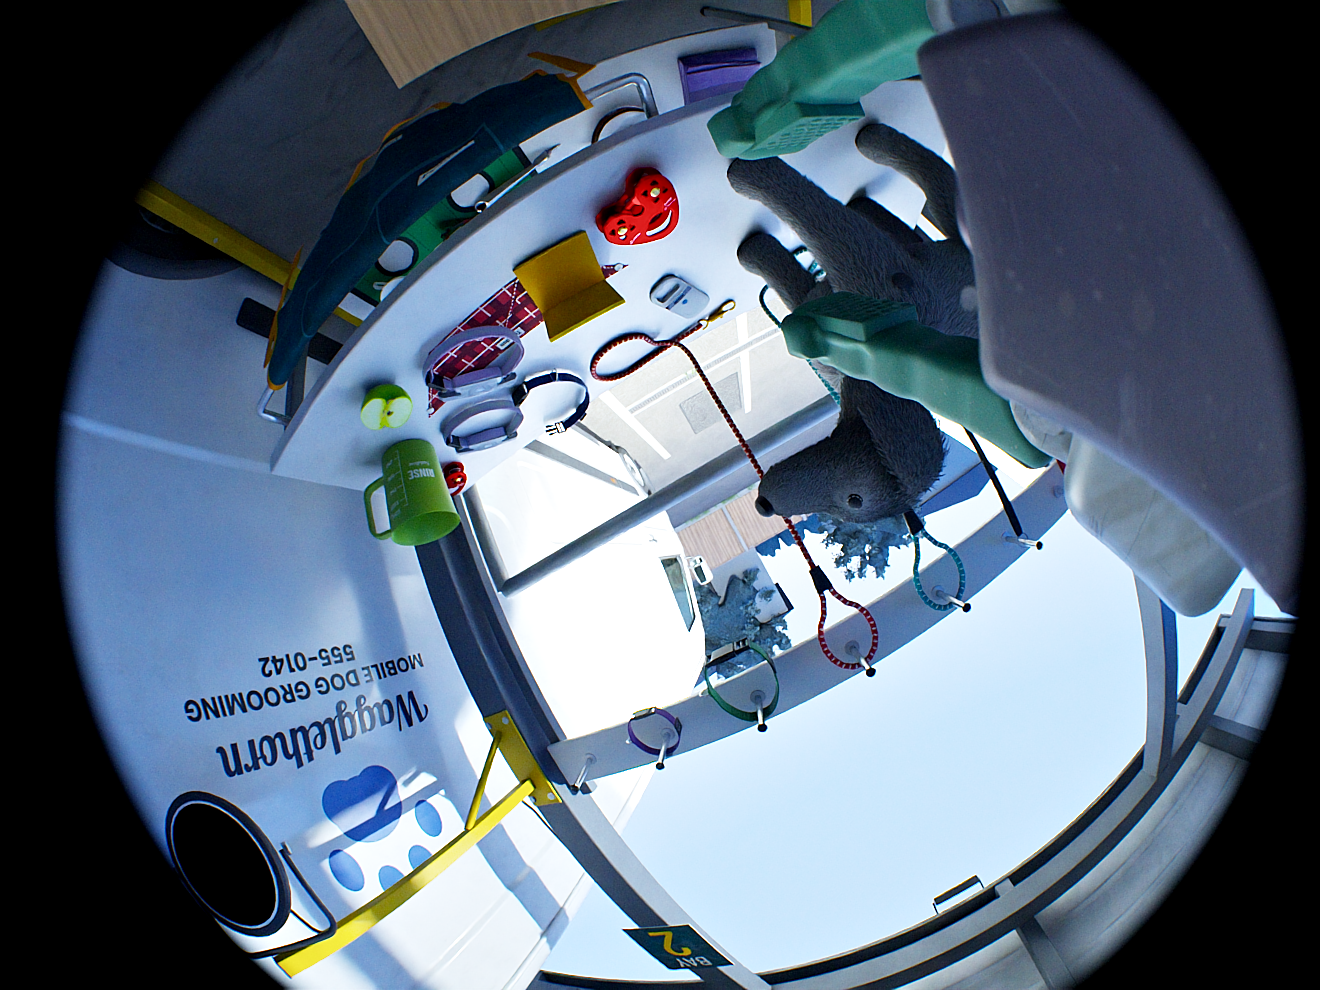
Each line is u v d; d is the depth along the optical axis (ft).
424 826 1.486
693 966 1.484
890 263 0.940
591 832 1.889
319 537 1.858
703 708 1.925
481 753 2.381
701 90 1.630
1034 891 0.953
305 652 1.387
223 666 0.777
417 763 1.777
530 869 1.959
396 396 1.282
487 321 1.373
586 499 7.780
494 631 2.298
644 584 8.535
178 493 0.748
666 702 6.559
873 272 0.940
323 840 0.777
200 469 0.948
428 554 2.315
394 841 1.206
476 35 0.377
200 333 0.892
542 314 1.482
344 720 1.434
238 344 1.306
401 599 2.397
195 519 0.859
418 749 1.857
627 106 1.676
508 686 2.190
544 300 1.427
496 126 0.758
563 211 1.074
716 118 0.226
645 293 1.731
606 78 1.388
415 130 0.932
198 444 0.930
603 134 1.849
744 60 1.407
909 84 0.756
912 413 0.952
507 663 2.318
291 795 0.786
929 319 0.916
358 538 2.230
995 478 1.593
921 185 1.077
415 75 0.406
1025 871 1.489
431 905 1.044
